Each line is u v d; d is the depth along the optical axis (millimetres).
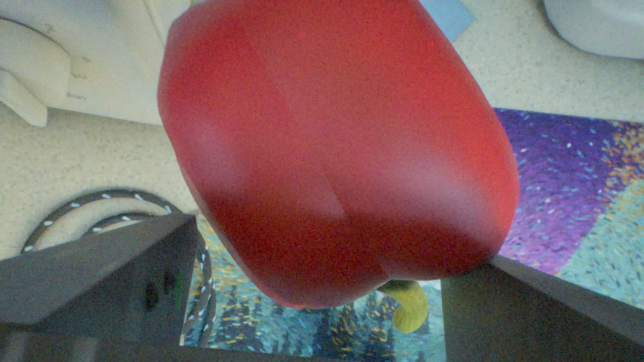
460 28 366
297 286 119
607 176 371
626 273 372
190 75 107
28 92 265
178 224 122
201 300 355
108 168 364
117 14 235
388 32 101
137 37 261
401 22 102
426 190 105
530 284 99
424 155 103
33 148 362
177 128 112
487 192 107
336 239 112
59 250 84
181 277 126
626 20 329
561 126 370
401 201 106
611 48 354
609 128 371
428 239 110
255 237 112
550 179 370
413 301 155
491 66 369
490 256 120
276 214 109
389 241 112
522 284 101
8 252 363
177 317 127
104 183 364
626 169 371
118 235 102
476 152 105
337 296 123
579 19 342
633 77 371
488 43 369
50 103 279
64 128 363
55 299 60
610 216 372
